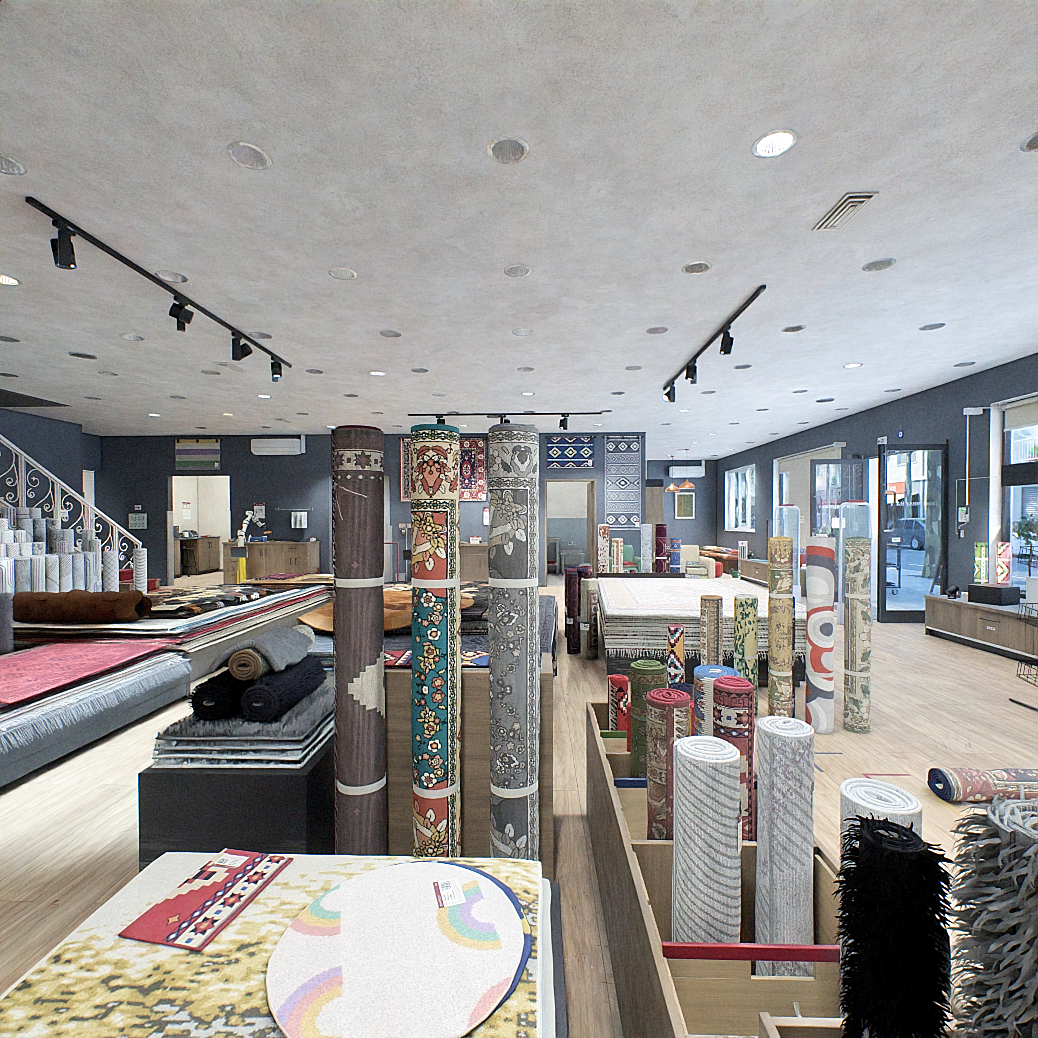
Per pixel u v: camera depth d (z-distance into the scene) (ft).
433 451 5.314
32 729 8.982
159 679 12.129
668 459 50.104
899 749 10.092
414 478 5.414
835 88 6.958
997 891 1.122
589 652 16.559
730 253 11.274
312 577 27.125
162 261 11.564
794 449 35.161
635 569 31.976
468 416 29.008
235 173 8.635
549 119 7.486
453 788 5.468
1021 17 5.978
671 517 50.603
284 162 8.373
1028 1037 1.084
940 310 14.388
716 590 17.432
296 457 35.031
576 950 5.403
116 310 14.256
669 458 49.281
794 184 8.953
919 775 9.069
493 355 18.240
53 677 10.220
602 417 29.381
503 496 5.349
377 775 5.538
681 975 3.379
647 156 8.254
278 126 7.607
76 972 3.446
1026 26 6.087
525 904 4.060
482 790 6.203
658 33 6.164
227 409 27.028
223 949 3.628
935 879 1.544
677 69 6.658
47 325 15.340
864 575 10.796
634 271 12.082
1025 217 9.951
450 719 5.431
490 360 18.812
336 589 5.515
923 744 10.313
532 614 5.443
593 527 34.777
